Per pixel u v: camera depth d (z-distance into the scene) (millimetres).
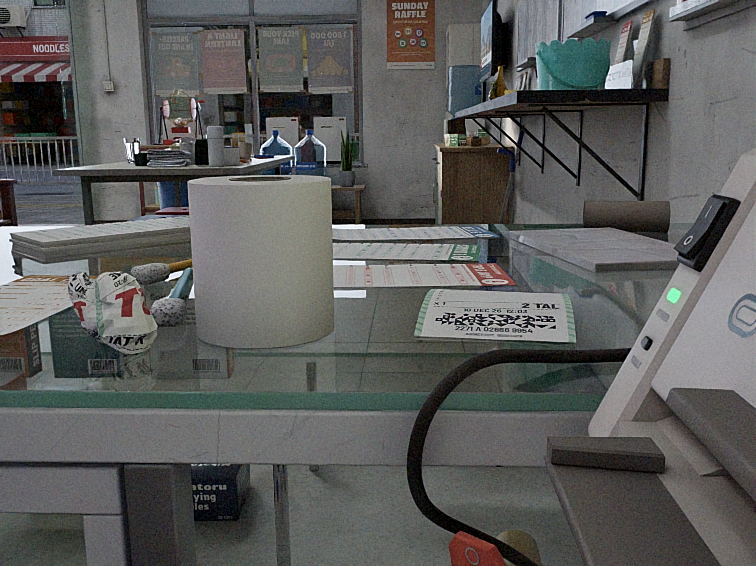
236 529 713
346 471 831
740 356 203
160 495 313
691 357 228
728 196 251
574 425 298
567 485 208
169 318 398
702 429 177
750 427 174
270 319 358
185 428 306
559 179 3097
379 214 6887
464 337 374
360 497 772
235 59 6807
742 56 1382
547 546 678
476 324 384
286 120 6819
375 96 6676
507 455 302
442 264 575
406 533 703
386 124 6721
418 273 541
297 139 6849
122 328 346
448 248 650
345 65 6771
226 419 304
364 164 6794
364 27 6563
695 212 1613
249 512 745
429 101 6662
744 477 154
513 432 300
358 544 685
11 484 318
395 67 6611
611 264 538
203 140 3255
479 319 388
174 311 399
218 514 727
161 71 6861
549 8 3225
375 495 776
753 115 1338
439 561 657
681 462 221
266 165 3686
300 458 306
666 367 241
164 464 311
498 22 4501
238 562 659
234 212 347
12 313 434
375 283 506
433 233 744
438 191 5053
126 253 646
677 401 194
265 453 307
